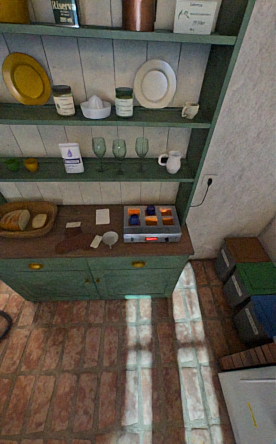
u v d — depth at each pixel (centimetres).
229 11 59.7
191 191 99.6
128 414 119.5
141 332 152.3
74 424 115.7
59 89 65.7
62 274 121.6
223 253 175.5
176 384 130.5
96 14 65.1
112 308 164.7
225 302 172.0
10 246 105.3
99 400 123.6
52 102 84.3
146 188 124.6
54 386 127.6
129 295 155.7
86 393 125.5
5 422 115.1
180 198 121.2
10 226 107.3
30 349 141.3
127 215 114.3
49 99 83.4
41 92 79.7
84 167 97.8
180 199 121.2
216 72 68.7
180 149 104.9
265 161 115.3
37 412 118.7
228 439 113.8
